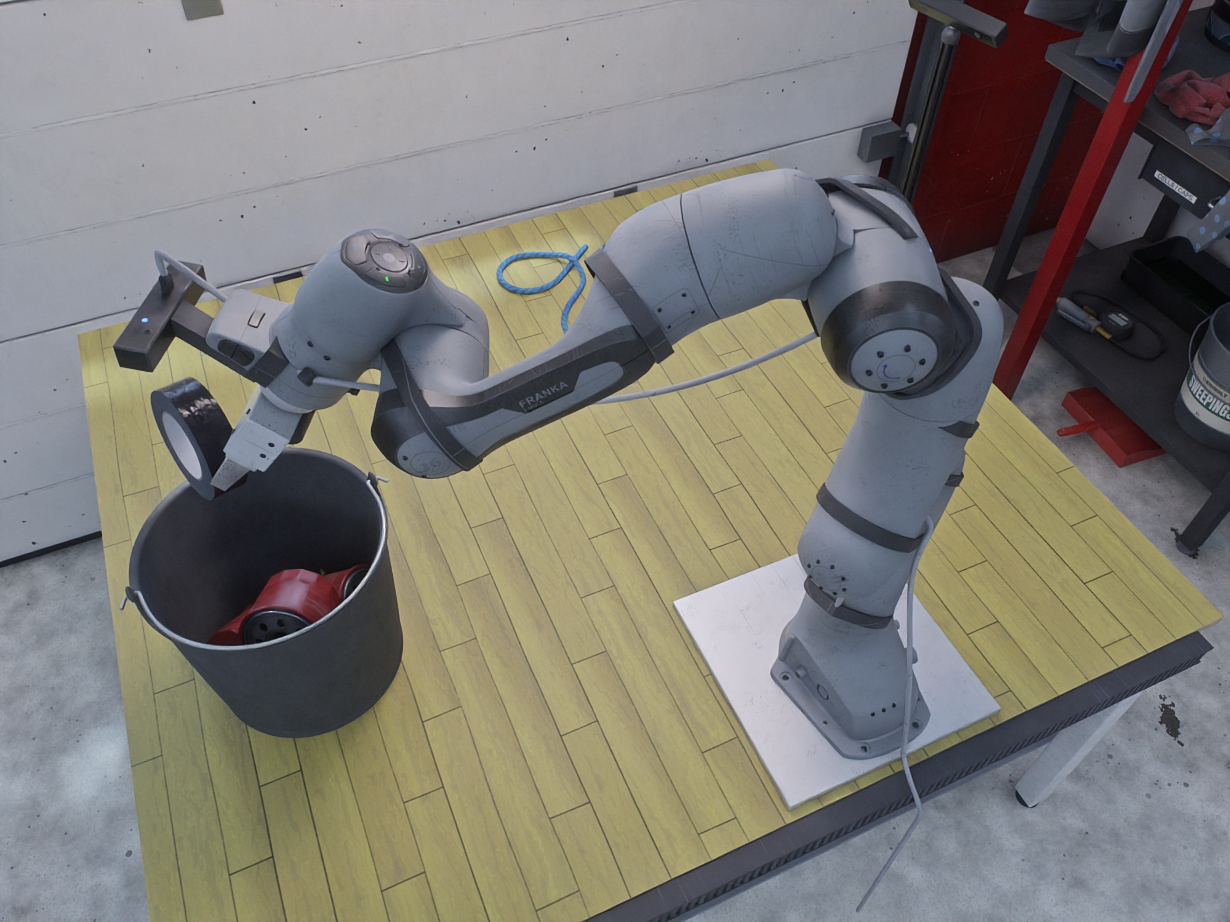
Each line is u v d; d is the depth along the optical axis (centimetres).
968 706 127.7
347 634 112.3
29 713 203.6
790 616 136.6
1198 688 209.3
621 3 192.6
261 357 83.6
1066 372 273.6
